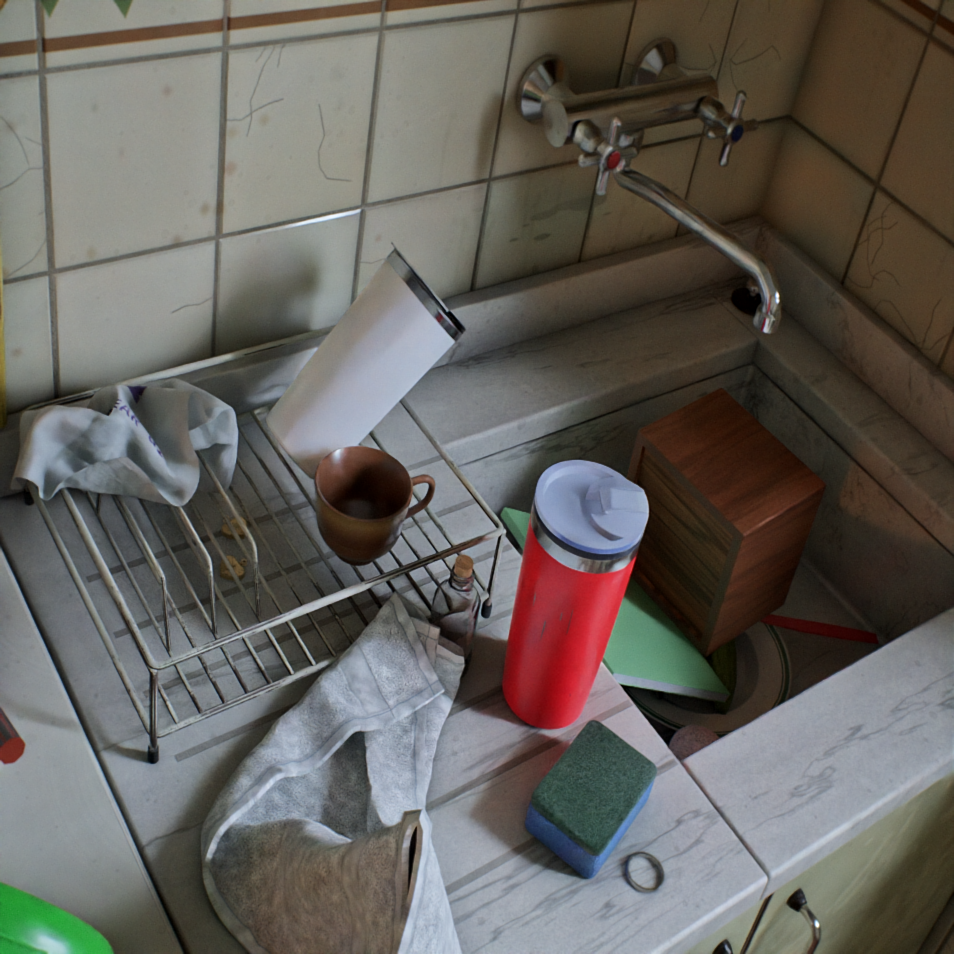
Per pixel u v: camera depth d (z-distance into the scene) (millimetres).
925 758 1080
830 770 1052
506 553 1160
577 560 913
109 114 985
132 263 1070
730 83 1398
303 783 942
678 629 1315
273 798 930
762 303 1145
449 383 1318
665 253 1458
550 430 1335
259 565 1094
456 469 1087
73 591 1037
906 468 1360
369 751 952
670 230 1477
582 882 935
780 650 1360
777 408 1484
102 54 954
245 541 1111
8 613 990
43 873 847
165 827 904
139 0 948
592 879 939
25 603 1002
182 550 1090
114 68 967
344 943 782
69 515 1094
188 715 974
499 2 1149
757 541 1223
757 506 1223
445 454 1098
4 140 946
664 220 1460
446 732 1007
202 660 978
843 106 1424
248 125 1063
